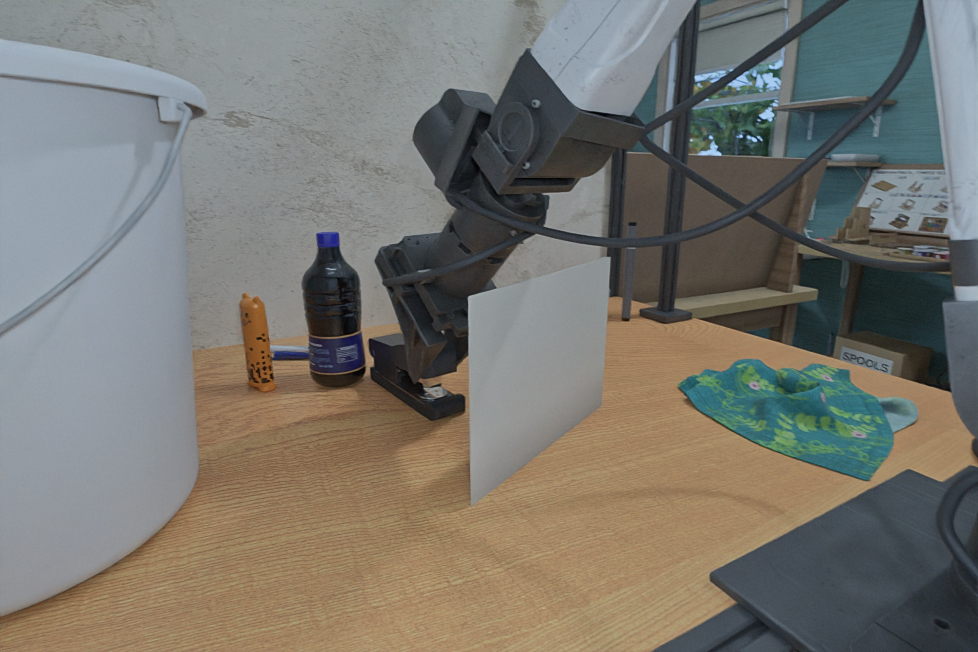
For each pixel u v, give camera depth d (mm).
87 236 256
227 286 705
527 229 368
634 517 359
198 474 410
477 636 266
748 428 483
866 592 243
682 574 307
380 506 372
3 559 255
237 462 428
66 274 250
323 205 739
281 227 720
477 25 782
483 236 397
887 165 2434
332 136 723
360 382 595
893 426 484
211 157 660
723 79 313
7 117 217
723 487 393
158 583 298
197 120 644
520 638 264
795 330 3005
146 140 284
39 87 224
